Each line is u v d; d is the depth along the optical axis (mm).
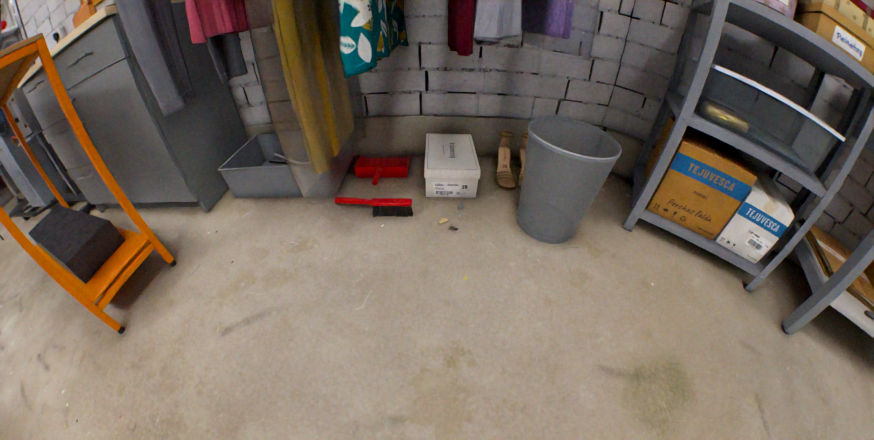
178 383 501
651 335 578
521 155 1162
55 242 533
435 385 544
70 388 399
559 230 805
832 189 289
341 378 555
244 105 1154
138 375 492
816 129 427
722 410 381
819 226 526
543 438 441
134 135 729
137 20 427
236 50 879
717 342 517
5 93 341
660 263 759
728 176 569
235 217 990
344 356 595
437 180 998
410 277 770
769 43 454
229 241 888
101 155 780
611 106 1068
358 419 489
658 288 687
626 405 461
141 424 402
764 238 535
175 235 914
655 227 893
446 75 1062
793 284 582
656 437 390
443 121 1192
